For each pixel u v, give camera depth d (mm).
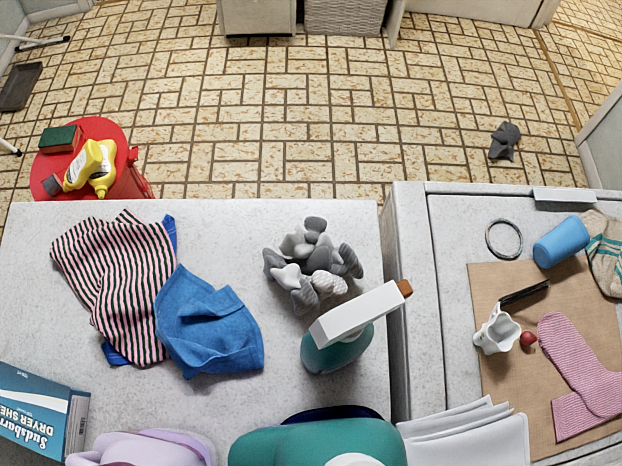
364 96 1979
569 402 567
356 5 1947
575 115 2044
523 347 614
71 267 620
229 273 650
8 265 629
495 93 2053
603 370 587
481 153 1884
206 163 1791
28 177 1731
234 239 672
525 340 599
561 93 2109
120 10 2230
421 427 454
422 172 1822
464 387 592
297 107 1932
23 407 471
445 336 625
